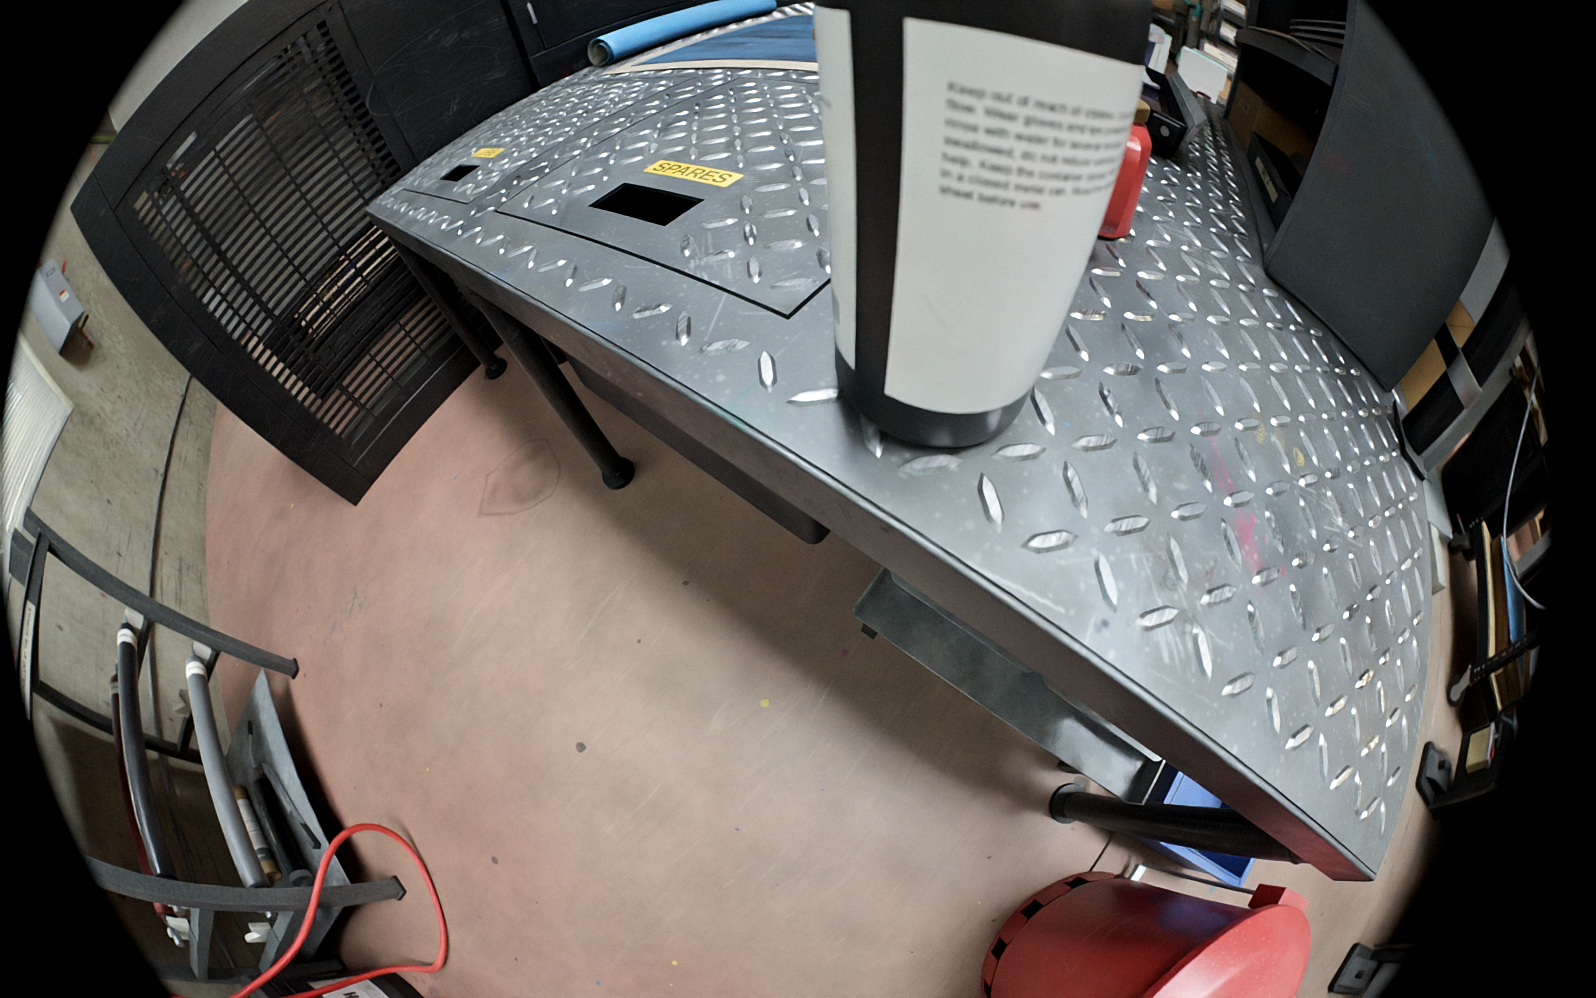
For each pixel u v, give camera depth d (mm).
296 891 290
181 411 1095
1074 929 322
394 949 439
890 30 64
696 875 534
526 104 609
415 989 396
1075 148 73
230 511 1023
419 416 952
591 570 755
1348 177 99
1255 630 134
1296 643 126
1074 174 79
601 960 471
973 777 556
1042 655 170
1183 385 192
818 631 674
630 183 334
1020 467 183
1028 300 116
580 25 623
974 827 523
